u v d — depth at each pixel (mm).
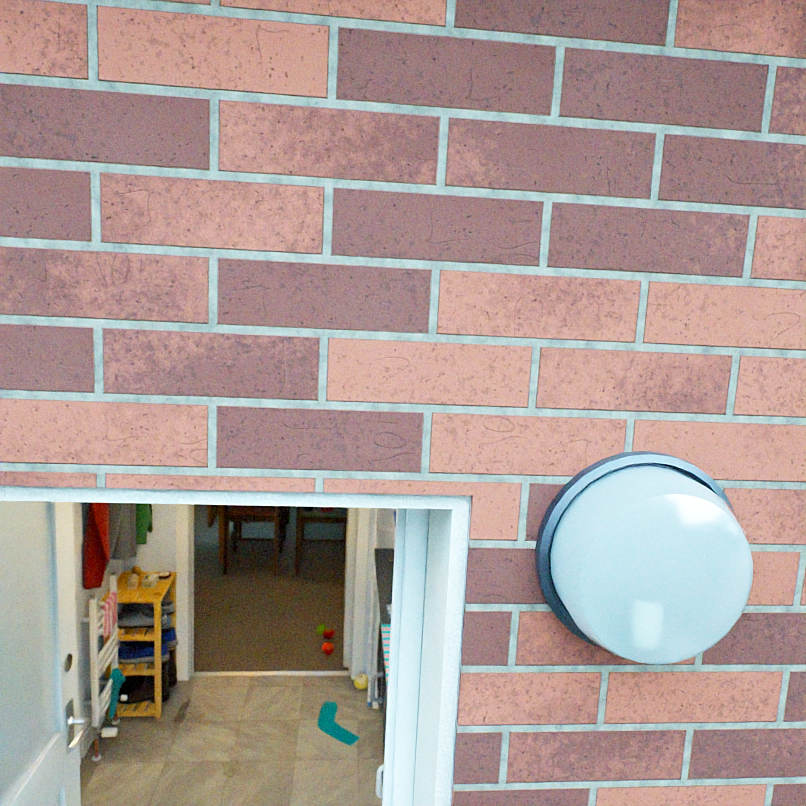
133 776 3151
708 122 711
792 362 762
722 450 771
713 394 759
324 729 3544
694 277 736
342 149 681
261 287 695
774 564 799
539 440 748
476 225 705
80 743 3235
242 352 703
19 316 677
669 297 737
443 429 736
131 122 658
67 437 700
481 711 794
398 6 665
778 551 797
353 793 3120
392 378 722
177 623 3848
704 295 740
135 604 3677
